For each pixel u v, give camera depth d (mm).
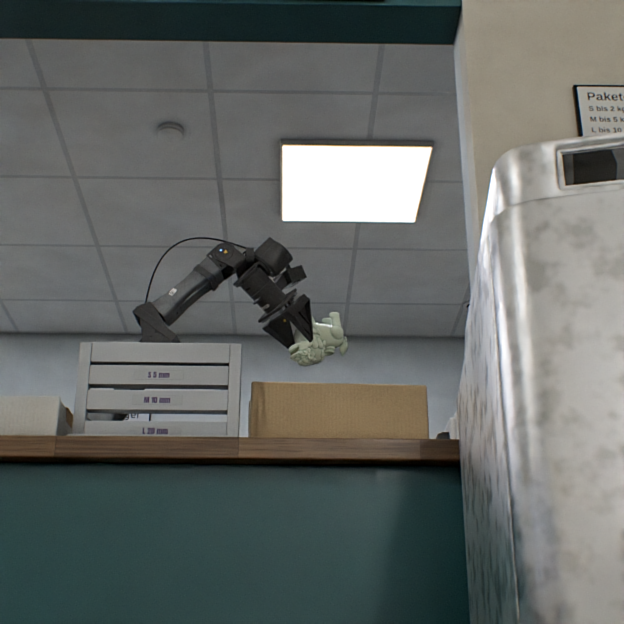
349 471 1835
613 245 1102
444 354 6052
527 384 1071
